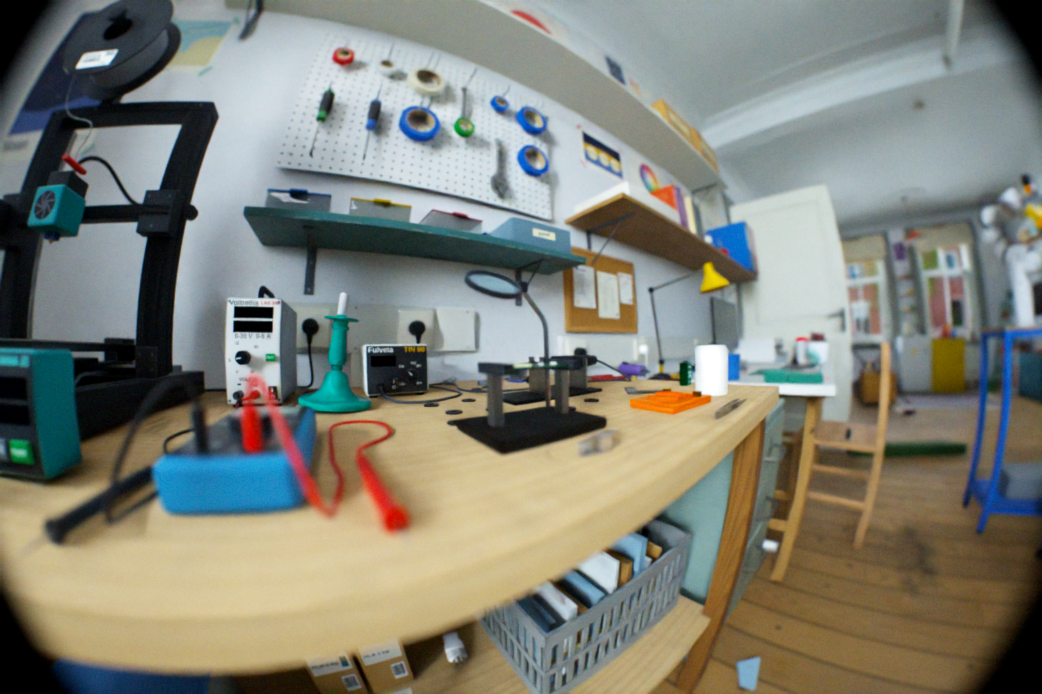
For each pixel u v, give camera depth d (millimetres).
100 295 269
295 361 467
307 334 520
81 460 61
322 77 530
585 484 160
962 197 1275
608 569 398
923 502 601
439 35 682
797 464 935
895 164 1497
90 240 241
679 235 1069
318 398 331
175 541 59
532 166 864
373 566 84
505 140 856
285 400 390
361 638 65
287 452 117
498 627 391
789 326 1854
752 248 1597
